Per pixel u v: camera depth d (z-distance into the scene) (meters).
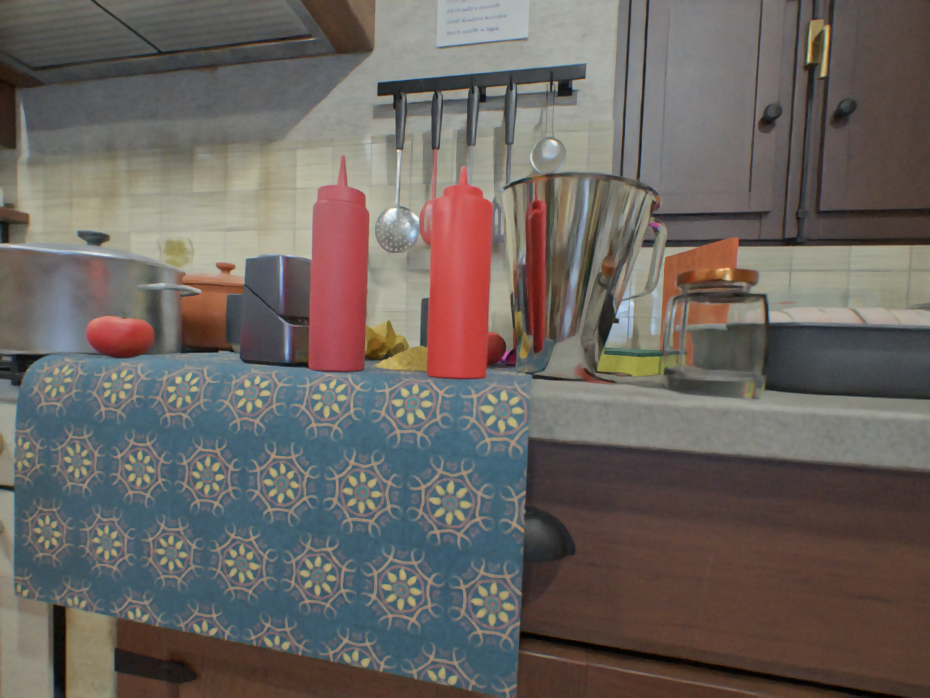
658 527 0.343
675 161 0.963
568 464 0.356
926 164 0.869
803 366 0.376
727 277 0.330
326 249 0.379
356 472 0.337
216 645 0.433
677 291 0.730
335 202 0.376
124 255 0.575
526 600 0.367
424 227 0.908
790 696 0.332
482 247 0.361
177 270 0.648
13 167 1.218
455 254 0.355
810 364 0.373
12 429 0.467
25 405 0.409
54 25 0.968
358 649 0.340
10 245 0.519
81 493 0.394
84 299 0.544
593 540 0.354
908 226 0.887
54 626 0.479
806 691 0.337
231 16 0.921
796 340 0.374
